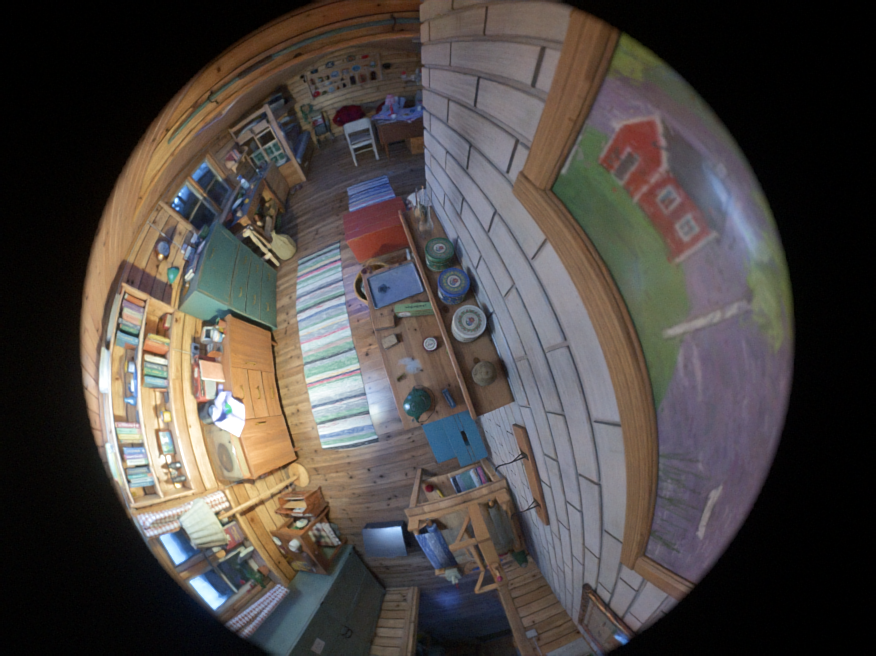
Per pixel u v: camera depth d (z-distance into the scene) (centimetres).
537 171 15.8
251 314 139.7
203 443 68.3
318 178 240.7
